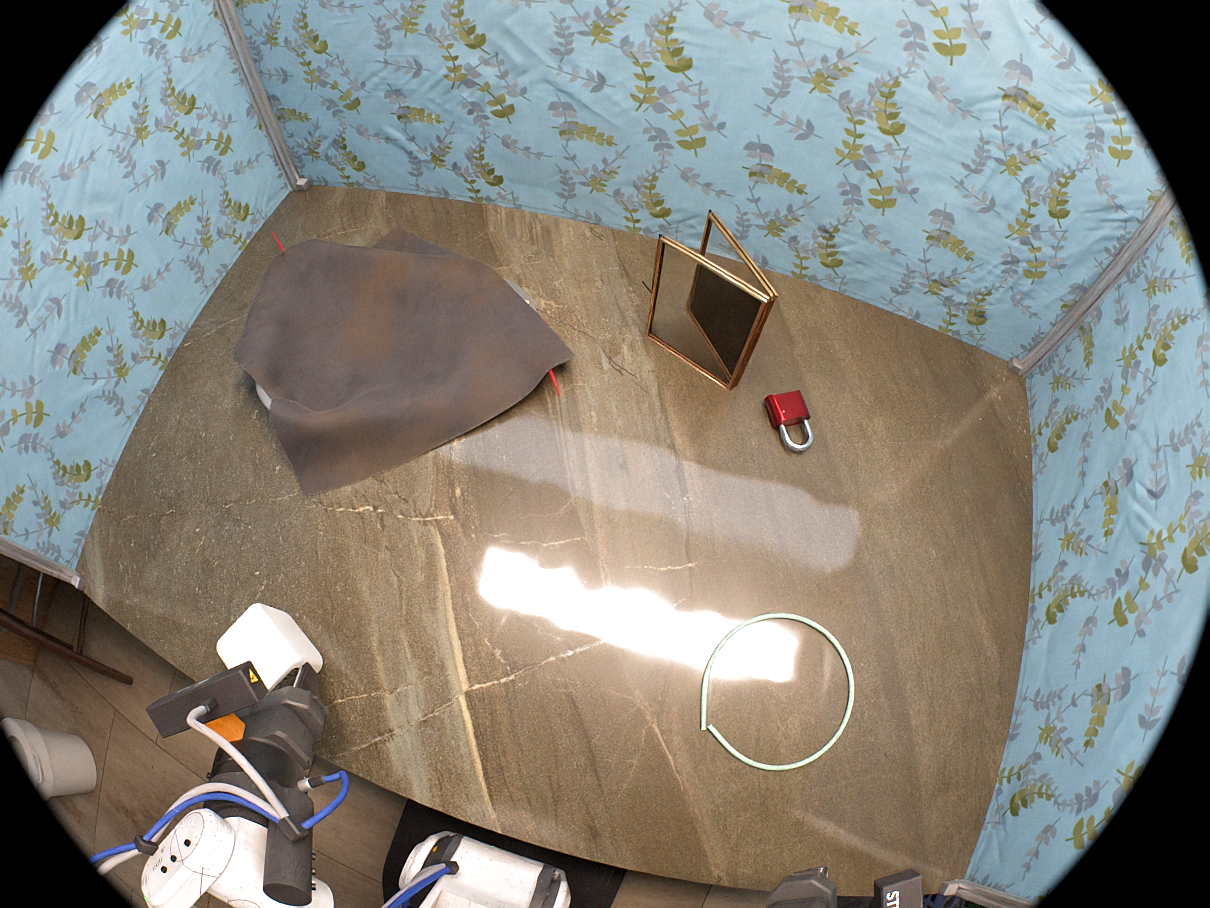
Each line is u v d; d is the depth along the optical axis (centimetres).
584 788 52.0
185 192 63.8
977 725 52.3
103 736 107.4
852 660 56.8
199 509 63.7
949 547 61.8
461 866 51.8
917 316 74.6
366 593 60.1
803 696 55.5
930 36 37.4
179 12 43.7
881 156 54.1
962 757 50.8
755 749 53.3
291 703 43.3
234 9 51.4
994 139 44.2
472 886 48.8
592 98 61.0
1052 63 31.4
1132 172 35.1
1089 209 43.6
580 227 81.5
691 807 50.9
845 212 64.0
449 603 59.9
